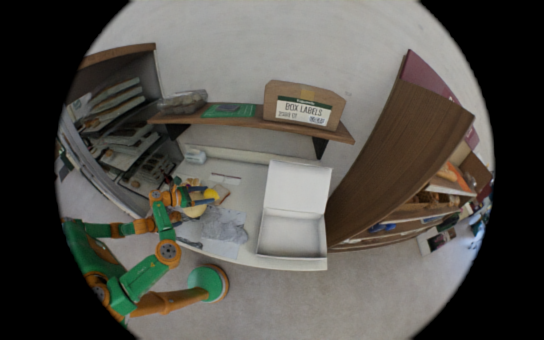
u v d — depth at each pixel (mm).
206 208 615
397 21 178
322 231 546
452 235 800
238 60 465
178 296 394
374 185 575
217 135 788
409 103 337
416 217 471
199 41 378
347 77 465
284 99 409
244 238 528
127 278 93
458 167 575
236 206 654
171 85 534
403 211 511
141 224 262
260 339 515
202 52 423
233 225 540
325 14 274
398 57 309
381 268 1015
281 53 435
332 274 1046
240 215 618
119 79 396
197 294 565
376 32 267
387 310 573
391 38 257
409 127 355
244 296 846
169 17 239
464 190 272
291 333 577
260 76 521
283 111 442
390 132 478
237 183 763
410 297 575
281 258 465
